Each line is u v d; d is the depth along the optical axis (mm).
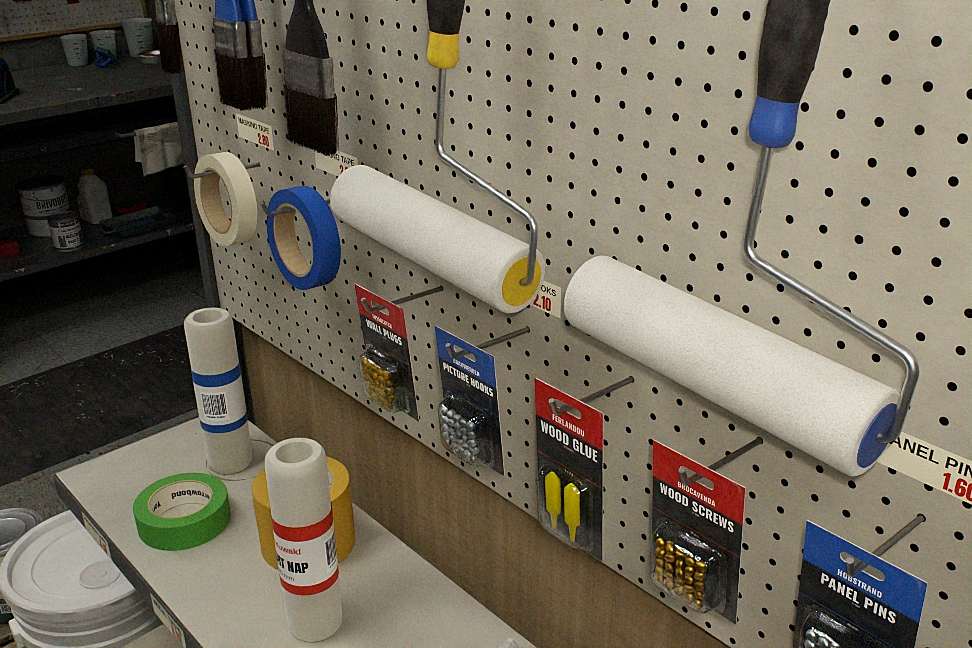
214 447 1324
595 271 693
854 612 626
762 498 753
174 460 1379
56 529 1855
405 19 902
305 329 1255
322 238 1027
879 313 628
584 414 762
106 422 3065
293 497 971
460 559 1198
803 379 580
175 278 4093
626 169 754
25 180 3710
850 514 695
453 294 981
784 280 589
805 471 713
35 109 3148
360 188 881
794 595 760
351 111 1017
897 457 651
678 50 682
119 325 3703
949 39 543
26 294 3969
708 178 697
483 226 799
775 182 656
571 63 763
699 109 685
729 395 613
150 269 4182
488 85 844
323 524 1002
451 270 797
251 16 1033
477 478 1054
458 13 751
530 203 850
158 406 3147
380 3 923
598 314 681
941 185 572
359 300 973
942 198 574
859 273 630
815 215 641
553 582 1060
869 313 634
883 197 601
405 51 917
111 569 1746
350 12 964
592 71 749
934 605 665
